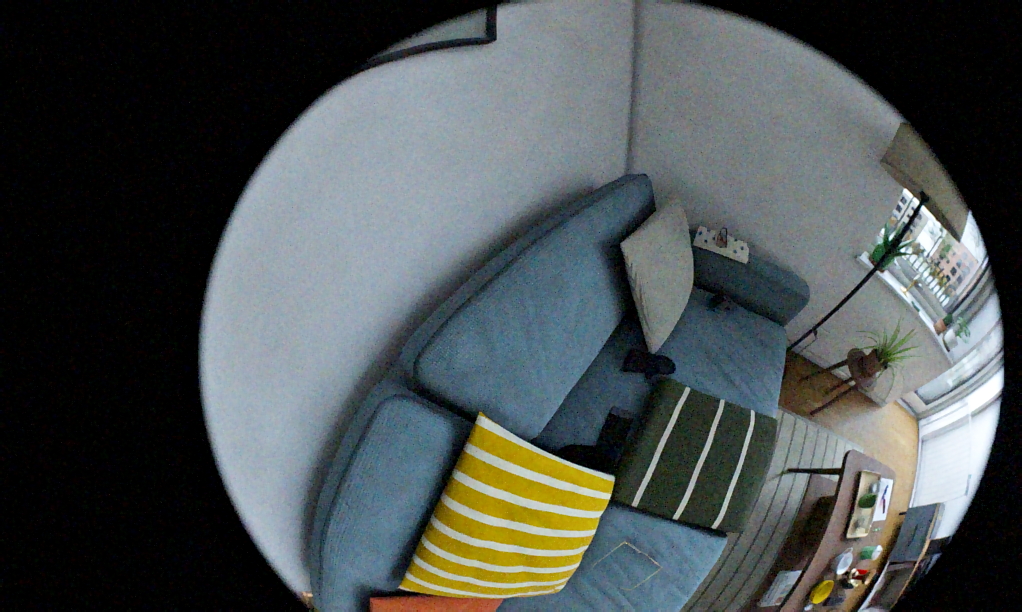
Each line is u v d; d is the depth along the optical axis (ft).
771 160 1.698
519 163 1.374
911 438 2.741
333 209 0.490
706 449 1.903
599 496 1.563
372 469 0.667
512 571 0.896
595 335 1.877
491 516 0.935
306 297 0.575
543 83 0.846
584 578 1.395
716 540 1.554
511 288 1.132
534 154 1.419
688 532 1.616
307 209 0.343
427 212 1.039
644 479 1.826
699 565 1.420
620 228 1.640
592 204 1.513
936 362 1.528
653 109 1.747
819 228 2.059
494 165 1.211
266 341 0.375
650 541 1.568
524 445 1.235
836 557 1.072
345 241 0.665
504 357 1.188
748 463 1.821
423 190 0.913
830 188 1.493
